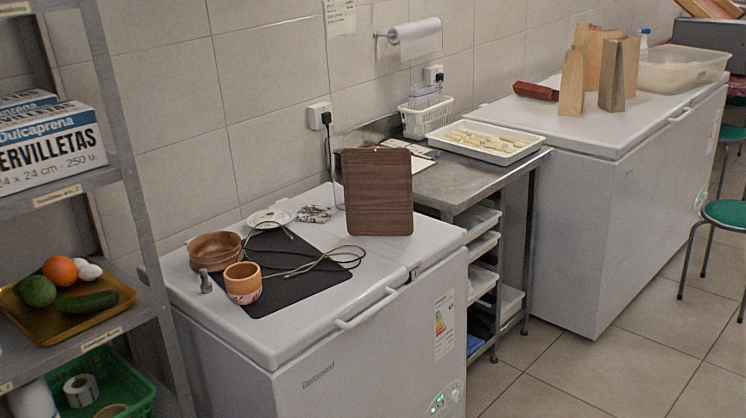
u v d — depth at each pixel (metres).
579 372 2.484
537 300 2.739
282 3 1.987
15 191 1.215
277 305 1.532
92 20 1.198
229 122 1.958
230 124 1.963
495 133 2.456
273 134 2.102
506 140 2.394
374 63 2.373
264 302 1.547
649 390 2.374
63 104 1.311
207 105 1.884
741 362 2.486
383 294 1.619
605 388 2.396
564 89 2.534
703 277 3.038
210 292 1.607
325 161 2.318
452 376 2.022
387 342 1.691
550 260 2.613
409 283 1.712
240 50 1.918
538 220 2.582
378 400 1.734
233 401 1.603
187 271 1.710
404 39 2.315
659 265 3.038
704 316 2.766
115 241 1.780
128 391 1.729
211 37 1.835
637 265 2.770
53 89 1.526
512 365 2.543
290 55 2.066
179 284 1.652
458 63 2.771
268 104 2.053
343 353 1.559
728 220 2.622
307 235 1.863
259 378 1.440
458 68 2.781
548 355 2.587
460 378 2.068
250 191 2.094
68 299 1.422
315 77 2.173
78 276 1.592
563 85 2.529
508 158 2.175
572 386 2.415
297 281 1.627
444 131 2.471
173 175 1.861
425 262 1.725
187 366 1.749
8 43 1.449
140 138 1.753
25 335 1.397
